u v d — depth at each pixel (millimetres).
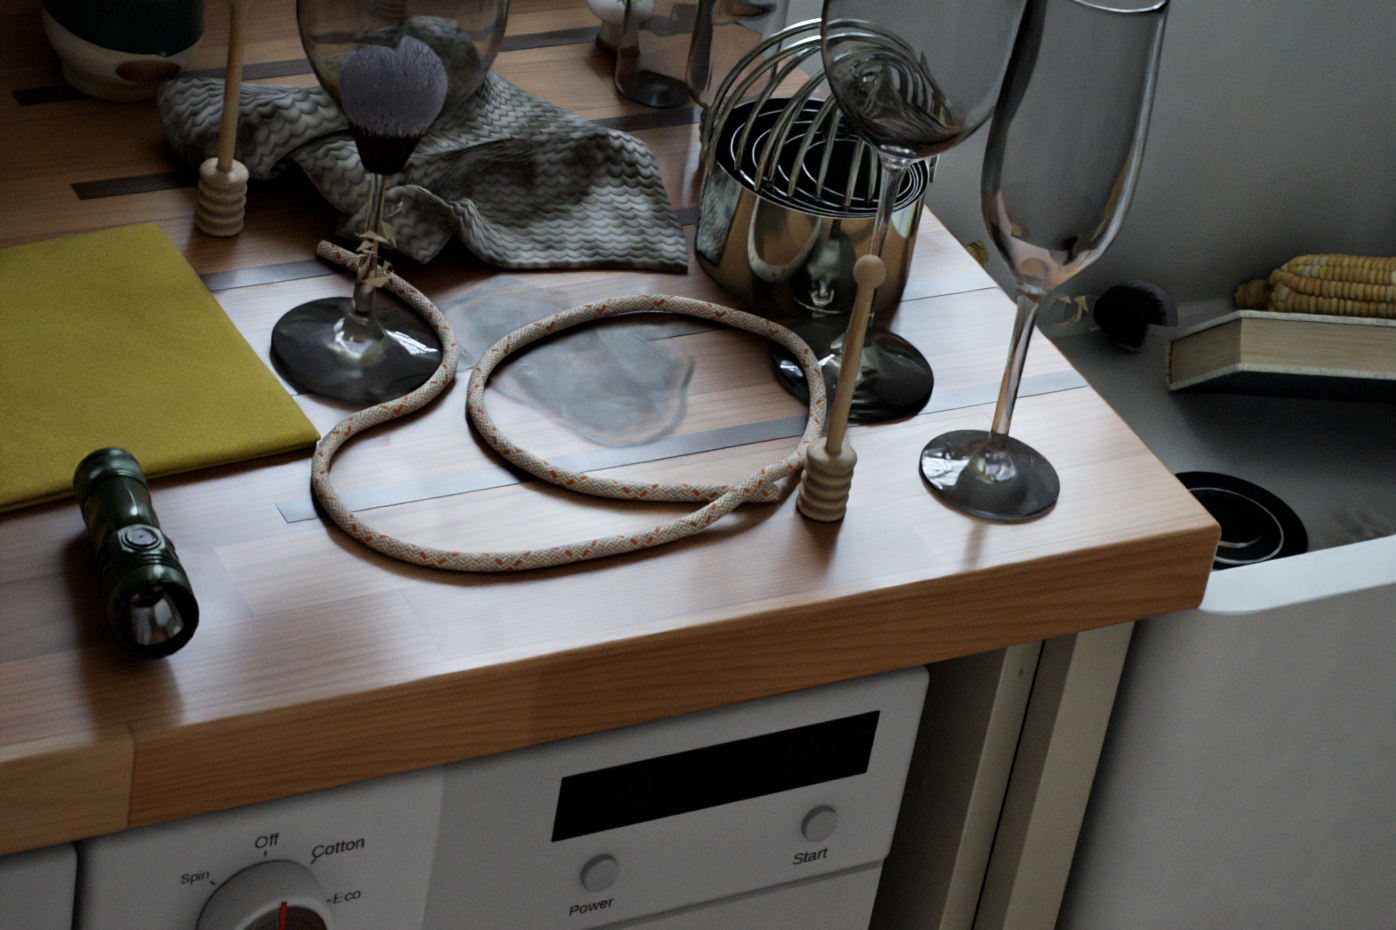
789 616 1469
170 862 1462
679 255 1654
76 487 1422
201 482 1470
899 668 1515
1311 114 2194
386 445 1510
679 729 1559
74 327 1532
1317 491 2099
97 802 1350
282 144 1617
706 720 1565
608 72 1776
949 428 1586
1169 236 2191
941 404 1599
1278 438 2135
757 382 1590
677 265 1647
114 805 1355
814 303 1630
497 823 1536
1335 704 1655
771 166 1613
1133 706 1626
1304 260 2208
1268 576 1614
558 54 1782
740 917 1645
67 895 1446
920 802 1685
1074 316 2121
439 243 1609
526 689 1421
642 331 1606
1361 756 1685
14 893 1433
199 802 1373
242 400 1508
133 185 1630
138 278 1564
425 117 1382
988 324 1656
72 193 1617
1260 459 2115
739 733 1576
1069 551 1530
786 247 1618
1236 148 2180
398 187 1600
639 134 1736
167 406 1497
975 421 1594
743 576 1480
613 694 1445
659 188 1694
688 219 1683
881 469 1554
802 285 1626
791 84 1796
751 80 1610
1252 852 1686
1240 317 2033
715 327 1617
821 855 1642
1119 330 2162
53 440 1466
